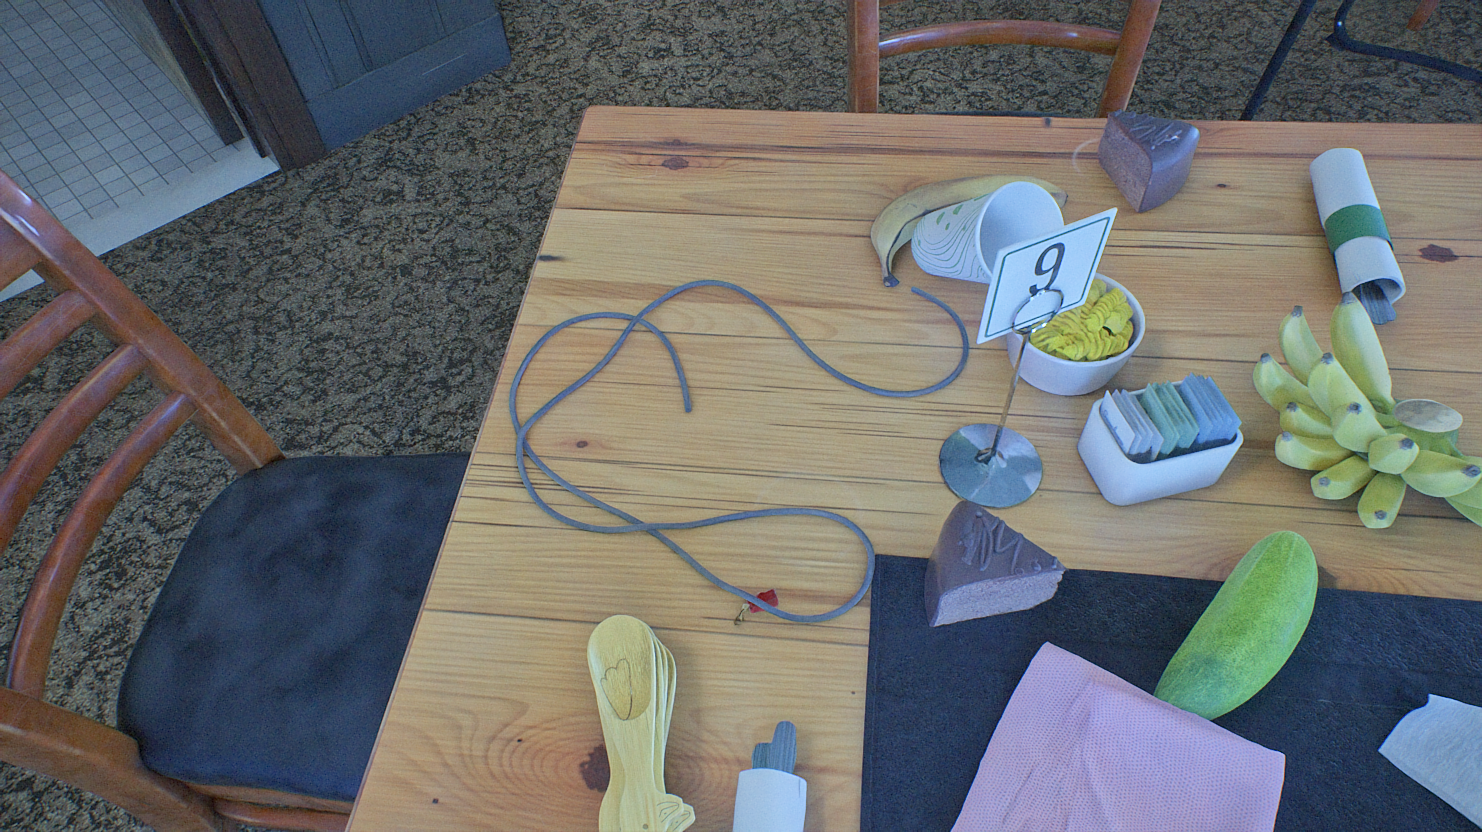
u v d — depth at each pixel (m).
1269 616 0.587
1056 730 0.596
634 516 0.709
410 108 2.265
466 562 0.693
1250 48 2.270
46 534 1.623
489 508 0.719
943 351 0.790
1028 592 0.628
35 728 0.819
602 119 0.992
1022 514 0.697
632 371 0.792
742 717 0.618
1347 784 0.577
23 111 2.326
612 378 0.788
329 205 2.087
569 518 0.706
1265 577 0.604
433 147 2.191
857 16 1.303
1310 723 0.598
